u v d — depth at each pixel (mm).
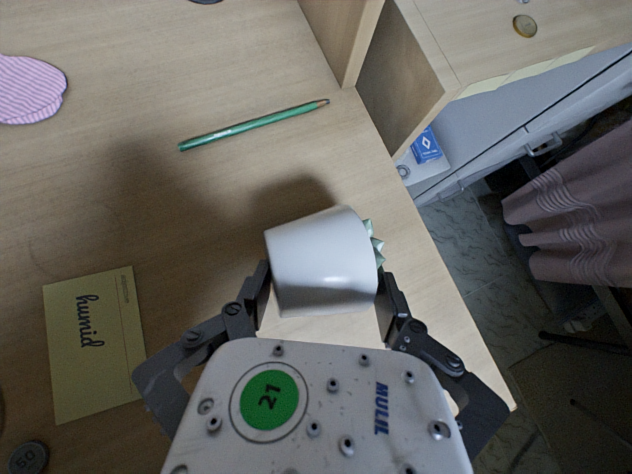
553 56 234
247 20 265
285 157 241
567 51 238
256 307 138
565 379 1020
